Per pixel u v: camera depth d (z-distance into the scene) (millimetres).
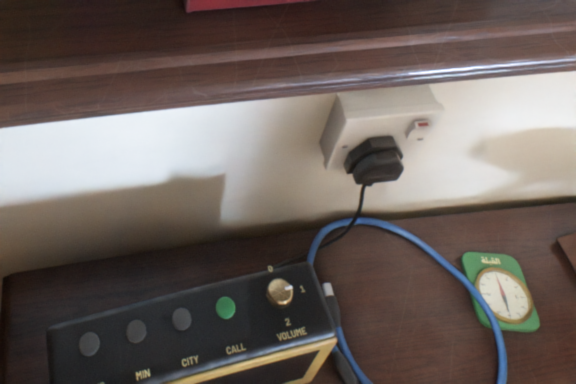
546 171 758
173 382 514
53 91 176
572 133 693
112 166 603
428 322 682
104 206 661
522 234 752
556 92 623
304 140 624
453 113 626
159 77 180
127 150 586
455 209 808
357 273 709
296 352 535
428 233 744
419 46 192
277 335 536
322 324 544
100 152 581
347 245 729
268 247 722
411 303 693
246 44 186
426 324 680
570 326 691
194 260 708
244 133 596
